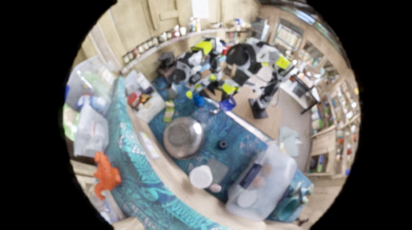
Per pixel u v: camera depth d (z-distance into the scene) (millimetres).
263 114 542
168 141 404
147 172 139
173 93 588
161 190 121
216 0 378
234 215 209
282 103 1631
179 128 439
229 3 482
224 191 352
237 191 291
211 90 357
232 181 380
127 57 365
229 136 504
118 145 132
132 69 505
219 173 402
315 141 899
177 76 294
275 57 160
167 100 641
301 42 785
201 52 305
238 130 520
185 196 211
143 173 124
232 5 538
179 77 299
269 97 374
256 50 160
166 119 553
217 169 413
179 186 251
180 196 193
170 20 406
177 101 632
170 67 726
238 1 460
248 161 429
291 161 1016
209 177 264
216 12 593
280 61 179
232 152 460
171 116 557
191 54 284
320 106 1231
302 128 1301
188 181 346
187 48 868
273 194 294
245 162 428
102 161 54
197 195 267
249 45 152
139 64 540
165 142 413
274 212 203
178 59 291
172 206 96
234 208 286
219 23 774
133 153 145
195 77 330
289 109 1552
